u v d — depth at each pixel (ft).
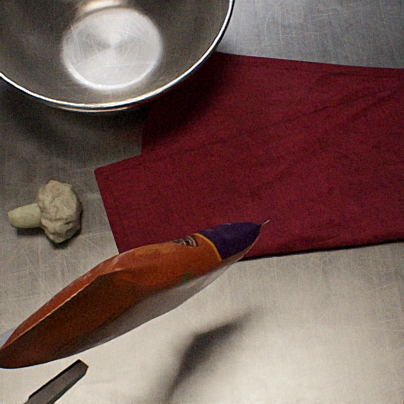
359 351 1.892
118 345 1.908
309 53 2.187
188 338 1.911
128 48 2.201
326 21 2.223
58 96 2.084
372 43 2.195
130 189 2.045
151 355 1.898
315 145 2.078
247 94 2.140
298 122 2.103
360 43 2.195
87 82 2.165
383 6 2.237
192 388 1.869
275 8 2.242
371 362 1.882
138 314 1.205
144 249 1.179
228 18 1.923
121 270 1.058
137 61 2.186
